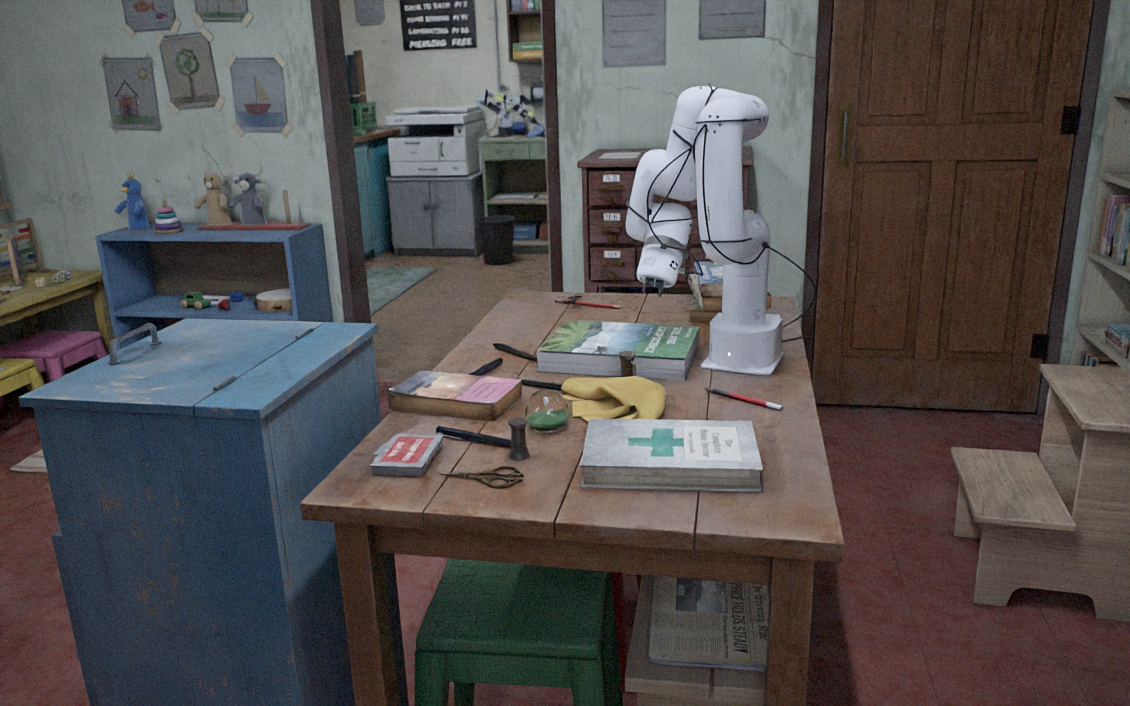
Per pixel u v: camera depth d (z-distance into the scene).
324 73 3.420
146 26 3.524
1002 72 2.935
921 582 2.254
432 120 6.032
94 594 1.317
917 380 3.293
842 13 2.980
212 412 1.165
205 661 1.310
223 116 3.572
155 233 3.517
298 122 3.512
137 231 3.590
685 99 1.560
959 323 3.204
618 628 1.868
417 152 6.134
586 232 2.988
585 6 3.154
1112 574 2.046
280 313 3.491
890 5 2.946
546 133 3.309
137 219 3.592
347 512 1.177
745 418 1.411
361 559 1.232
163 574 1.277
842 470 2.874
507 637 1.416
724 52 3.102
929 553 2.382
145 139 3.676
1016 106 2.957
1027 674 1.910
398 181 6.222
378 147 6.396
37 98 3.725
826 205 3.175
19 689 1.983
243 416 1.157
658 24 3.118
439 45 6.424
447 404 1.457
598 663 1.396
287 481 1.238
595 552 1.171
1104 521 2.016
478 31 6.349
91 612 1.329
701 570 1.145
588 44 3.191
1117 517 2.006
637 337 1.711
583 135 3.291
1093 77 2.879
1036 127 2.959
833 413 3.331
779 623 1.124
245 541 1.228
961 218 3.099
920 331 3.238
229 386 1.236
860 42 2.995
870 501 2.669
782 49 3.060
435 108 6.181
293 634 1.269
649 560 1.157
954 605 2.156
